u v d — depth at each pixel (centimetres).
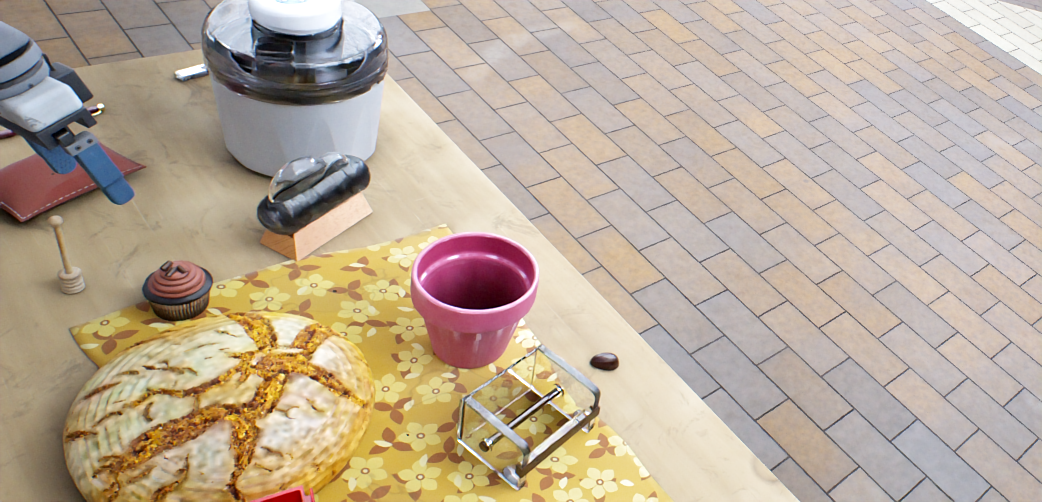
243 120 118.7
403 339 111.0
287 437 89.9
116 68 133.5
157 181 119.1
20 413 90.6
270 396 92.0
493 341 107.5
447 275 111.5
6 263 103.2
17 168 109.5
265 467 87.5
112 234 110.5
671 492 105.4
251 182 123.8
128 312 102.8
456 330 102.6
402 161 136.0
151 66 136.1
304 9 116.5
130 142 123.0
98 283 104.7
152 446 85.2
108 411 86.8
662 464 108.0
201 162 124.0
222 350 94.3
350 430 94.5
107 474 83.3
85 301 102.4
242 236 116.1
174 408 87.9
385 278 117.5
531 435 105.7
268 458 88.0
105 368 91.4
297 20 116.3
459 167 138.7
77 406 87.8
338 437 93.2
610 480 104.1
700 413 115.6
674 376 119.0
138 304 103.9
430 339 108.8
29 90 83.0
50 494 85.6
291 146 121.6
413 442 100.6
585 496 101.7
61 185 110.5
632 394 114.8
